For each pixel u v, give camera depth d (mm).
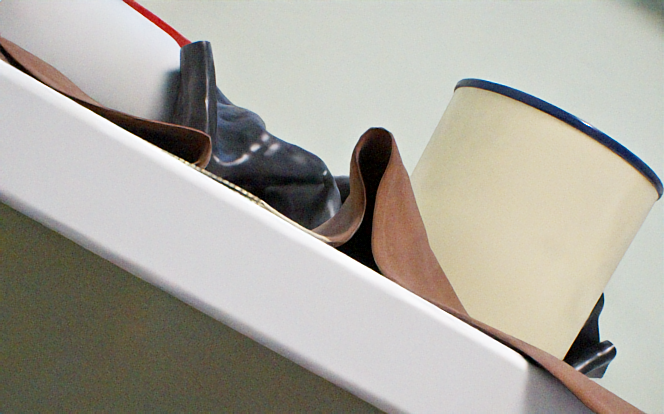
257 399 1034
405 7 1024
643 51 1055
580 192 401
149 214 249
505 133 404
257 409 1035
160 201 250
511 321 403
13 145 245
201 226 251
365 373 258
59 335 1007
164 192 249
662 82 1059
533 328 406
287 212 647
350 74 1022
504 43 1038
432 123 1035
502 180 402
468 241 402
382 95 1027
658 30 1055
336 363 257
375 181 348
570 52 1046
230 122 641
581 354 687
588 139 399
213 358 1026
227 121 642
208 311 254
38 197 246
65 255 1002
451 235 405
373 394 259
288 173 635
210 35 1004
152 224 250
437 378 261
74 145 246
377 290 257
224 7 1003
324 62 1018
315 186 647
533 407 264
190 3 999
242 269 253
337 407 1044
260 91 1013
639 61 1055
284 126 1018
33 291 1001
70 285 1005
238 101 1011
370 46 1022
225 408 1031
